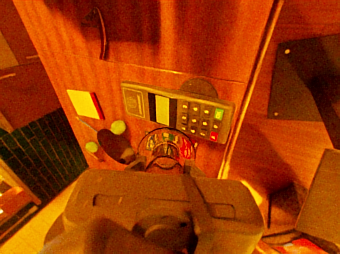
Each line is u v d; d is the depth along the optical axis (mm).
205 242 139
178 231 152
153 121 378
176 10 308
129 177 192
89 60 487
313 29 883
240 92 336
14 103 1455
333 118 670
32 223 3564
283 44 959
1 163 1819
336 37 855
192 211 163
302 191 1367
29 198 2251
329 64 920
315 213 471
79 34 450
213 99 293
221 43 304
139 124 541
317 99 888
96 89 545
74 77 566
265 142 1356
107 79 495
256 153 1452
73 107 680
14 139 2033
